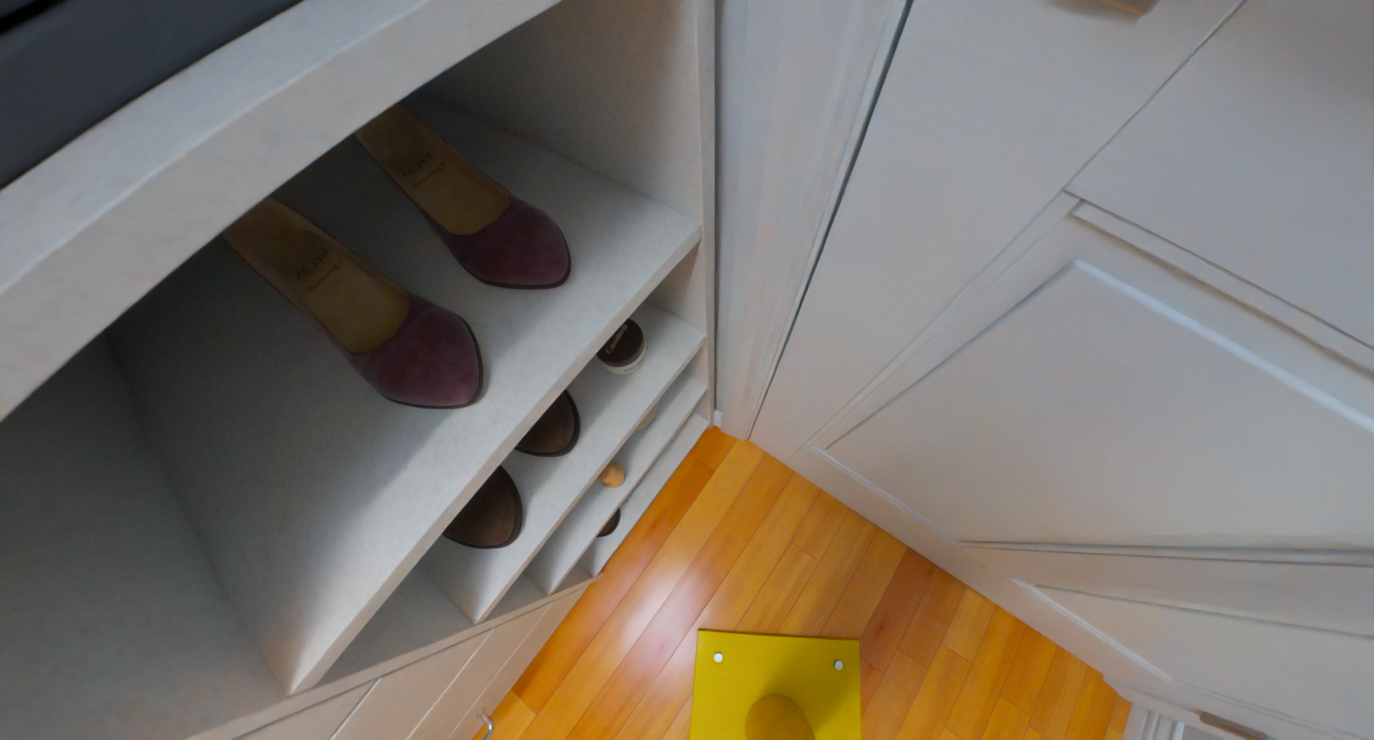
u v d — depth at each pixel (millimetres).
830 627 806
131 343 303
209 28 90
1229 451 207
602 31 217
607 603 845
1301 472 185
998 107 159
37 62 69
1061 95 141
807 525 897
